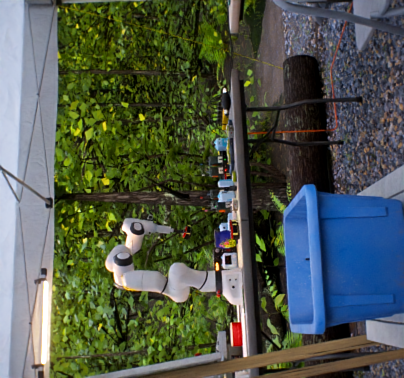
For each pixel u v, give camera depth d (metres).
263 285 8.009
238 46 10.456
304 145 4.907
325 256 1.811
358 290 1.805
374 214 1.837
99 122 12.439
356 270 1.813
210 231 7.921
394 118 3.699
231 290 4.023
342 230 1.827
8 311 4.568
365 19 2.106
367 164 4.287
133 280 4.074
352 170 4.665
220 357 2.478
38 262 4.697
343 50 4.802
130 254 4.172
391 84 3.696
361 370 4.420
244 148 4.227
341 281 1.805
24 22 5.279
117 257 4.139
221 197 4.341
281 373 3.248
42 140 4.880
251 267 3.932
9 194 4.774
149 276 4.072
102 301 8.420
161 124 8.084
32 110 5.055
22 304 4.609
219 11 10.709
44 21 5.284
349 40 4.619
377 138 4.044
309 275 2.247
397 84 3.614
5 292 4.570
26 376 4.465
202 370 2.546
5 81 4.944
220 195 4.348
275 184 7.647
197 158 8.226
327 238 1.820
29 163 4.926
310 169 5.321
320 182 5.305
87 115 11.845
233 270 4.079
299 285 2.245
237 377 3.801
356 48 4.464
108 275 7.740
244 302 3.934
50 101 5.088
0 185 4.692
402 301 1.811
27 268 4.683
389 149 3.787
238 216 4.125
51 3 5.309
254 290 3.953
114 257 4.167
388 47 3.767
